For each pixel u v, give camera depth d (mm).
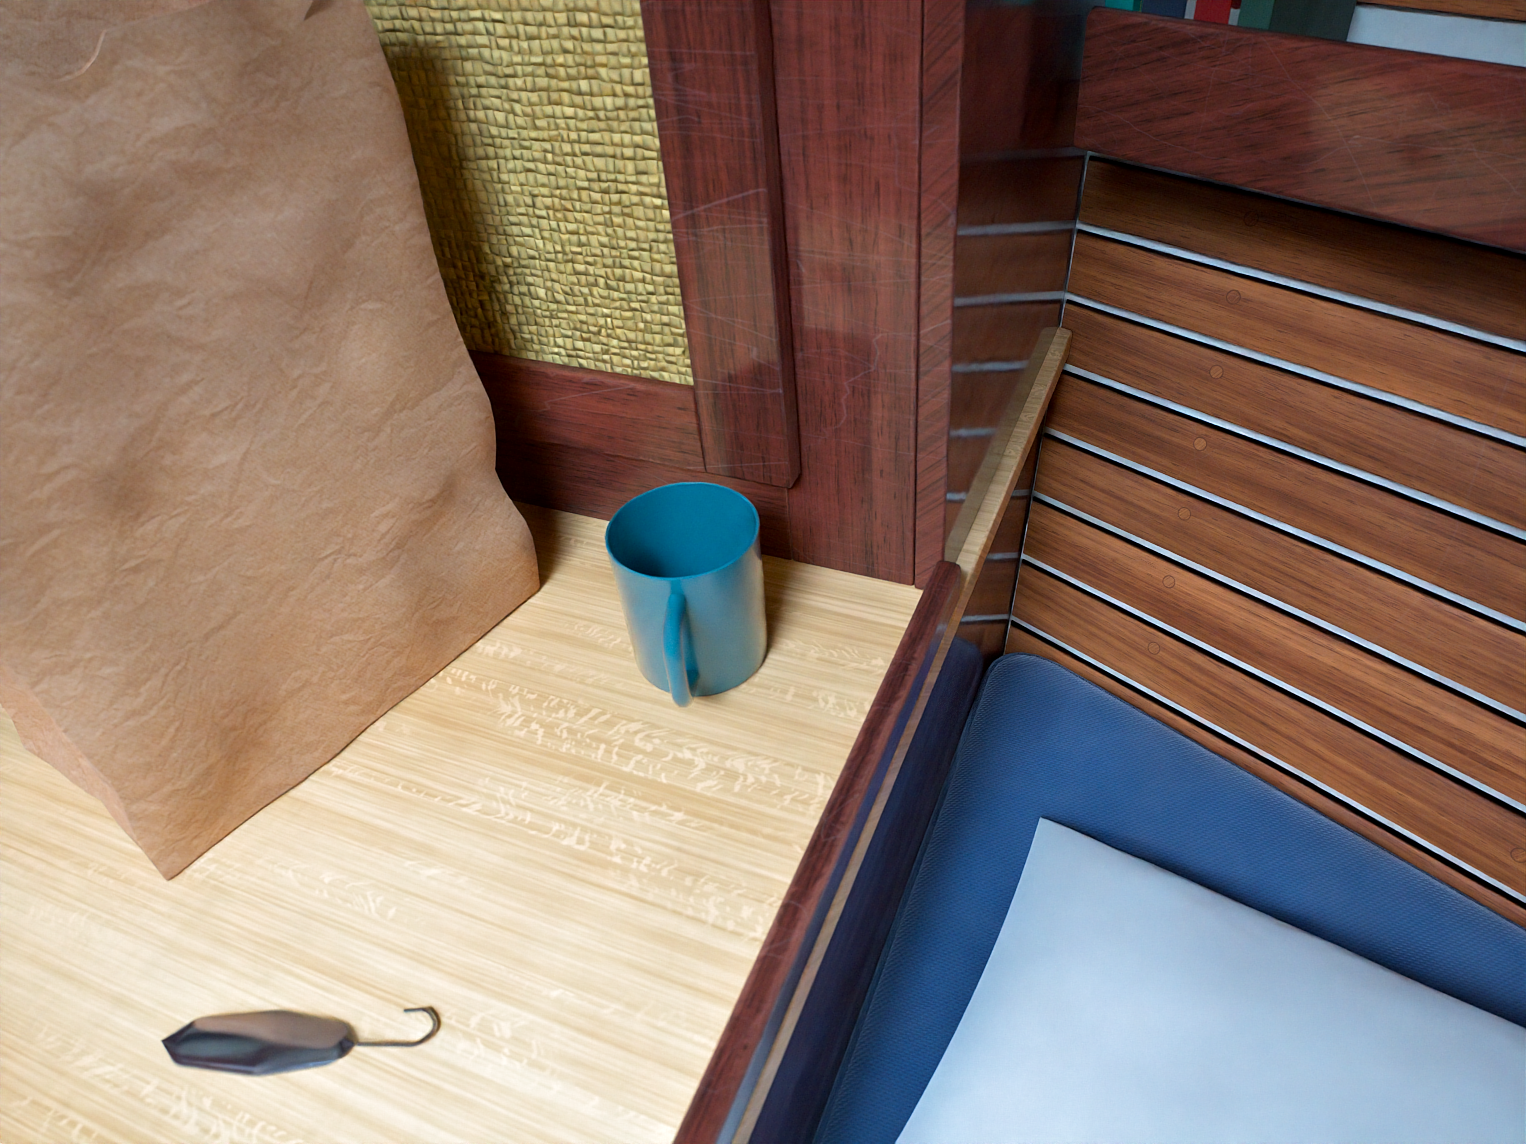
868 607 645
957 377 566
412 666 608
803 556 675
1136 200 810
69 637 445
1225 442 810
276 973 492
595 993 473
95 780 570
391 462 548
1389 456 736
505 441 715
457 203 589
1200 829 747
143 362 435
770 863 516
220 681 510
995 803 776
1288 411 774
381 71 473
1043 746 812
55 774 593
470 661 636
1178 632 875
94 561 446
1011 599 956
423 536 584
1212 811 757
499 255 601
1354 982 566
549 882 517
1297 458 782
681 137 502
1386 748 774
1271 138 576
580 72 510
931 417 571
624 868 520
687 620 556
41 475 419
